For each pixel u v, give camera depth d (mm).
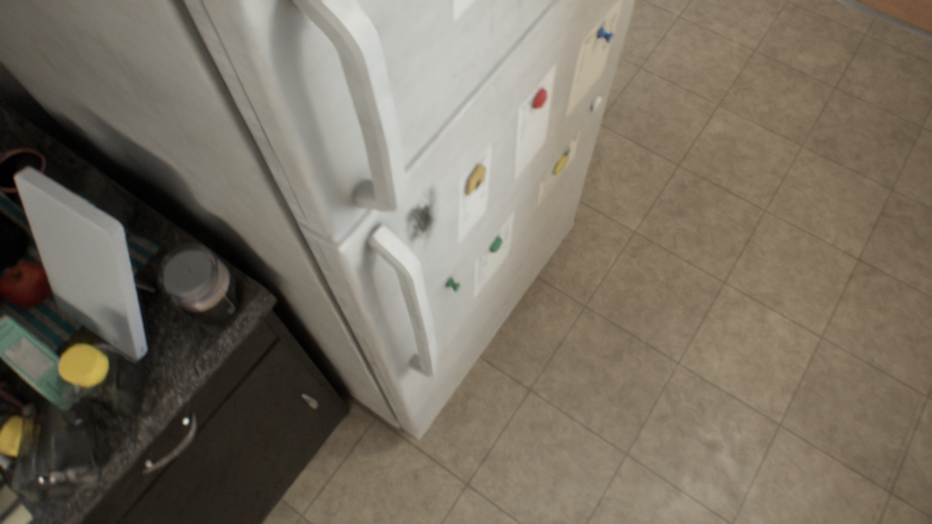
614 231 2020
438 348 1265
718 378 1809
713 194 2079
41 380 789
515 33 754
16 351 806
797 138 2176
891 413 1763
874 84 2279
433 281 999
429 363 1025
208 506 1221
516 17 732
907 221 2031
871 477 1689
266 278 1078
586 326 1879
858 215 2041
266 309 956
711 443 1730
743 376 1811
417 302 793
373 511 1657
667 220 2036
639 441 1733
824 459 1710
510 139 951
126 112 748
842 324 1879
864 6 2445
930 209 2050
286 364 1181
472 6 627
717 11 2441
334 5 398
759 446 1725
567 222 1779
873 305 1905
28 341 815
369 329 890
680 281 1942
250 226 828
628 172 2118
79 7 549
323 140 529
